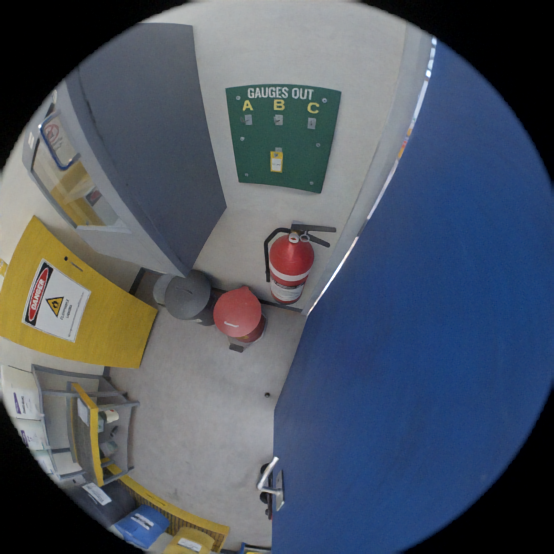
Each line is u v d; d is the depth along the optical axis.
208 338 1.339
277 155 0.332
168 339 1.318
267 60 0.121
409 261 0.192
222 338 1.343
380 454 0.090
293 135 0.277
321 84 0.159
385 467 0.071
